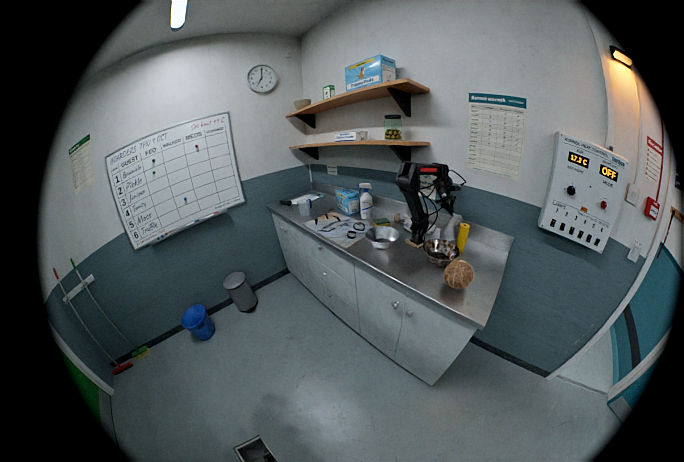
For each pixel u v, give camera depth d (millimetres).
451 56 618
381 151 1231
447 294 664
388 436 727
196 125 981
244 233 1652
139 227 850
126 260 782
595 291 463
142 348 858
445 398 904
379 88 800
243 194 1512
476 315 558
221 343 1278
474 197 910
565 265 609
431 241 900
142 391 517
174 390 722
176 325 1244
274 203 1741
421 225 915
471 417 730
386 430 766
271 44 1049
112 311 628
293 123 1610
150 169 812
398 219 1207
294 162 1790
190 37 499
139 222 842
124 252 760
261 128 1413
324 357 1272
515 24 278
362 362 1231
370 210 1266
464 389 929
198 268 1373
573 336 583
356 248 981
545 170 573
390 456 601
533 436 395
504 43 394
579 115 324
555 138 464
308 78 1387
